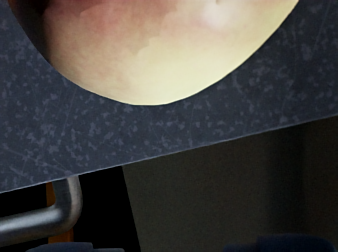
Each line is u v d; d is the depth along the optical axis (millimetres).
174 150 273
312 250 89
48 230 366
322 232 1215
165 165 1234
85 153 279
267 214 1223
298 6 256
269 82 263
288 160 1200
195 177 1230
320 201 1205
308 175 1199
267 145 1200
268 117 265
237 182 1221
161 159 1233
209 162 1221
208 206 1237
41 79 276
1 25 274
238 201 1227
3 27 274
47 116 279
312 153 1191
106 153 278
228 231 1240
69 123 278
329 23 256
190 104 269
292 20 257
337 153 1185
